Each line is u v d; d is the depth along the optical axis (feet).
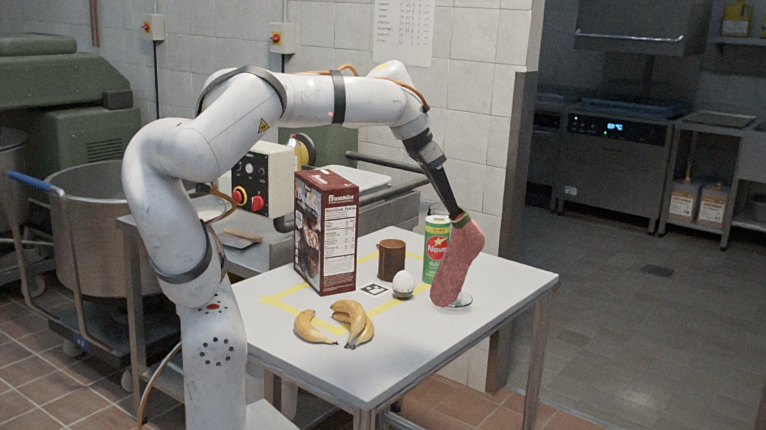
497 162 8.792
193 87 12.163
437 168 4.031
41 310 9.496
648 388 9.962
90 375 9.709
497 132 8.705
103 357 9.090
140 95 13.174
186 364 3.305
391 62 3.955
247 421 4.176
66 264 8.950
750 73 16.735
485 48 8.571
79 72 11.811
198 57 11.918
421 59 9.163
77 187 10.019
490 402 9.454
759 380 10.288
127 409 8.958
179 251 3.110
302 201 5.747
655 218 16.474
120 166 10.465
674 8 15.280
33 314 11.446
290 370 4.566
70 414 8.793
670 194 16.343
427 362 4.639
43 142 11.974
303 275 5.896
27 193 11.741
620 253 15.466
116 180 10.488
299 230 5.881
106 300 8.993
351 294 5.651
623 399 9.657
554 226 17.190
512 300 5.662
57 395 9.193
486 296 5.719
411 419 8.994
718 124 15.487
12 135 11.575
